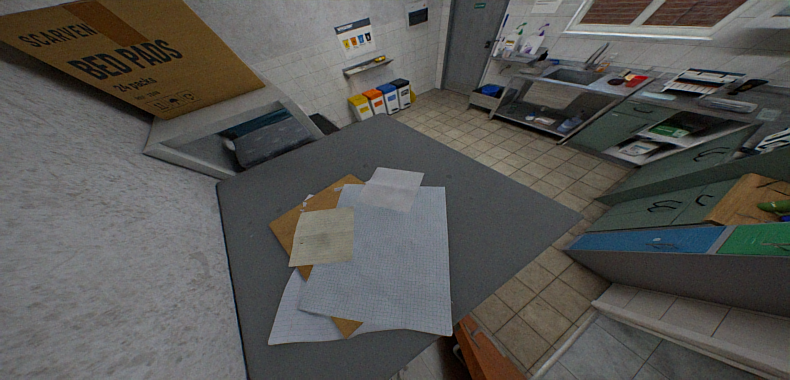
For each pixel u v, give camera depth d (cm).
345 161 39.1
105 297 16.1
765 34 121.4
